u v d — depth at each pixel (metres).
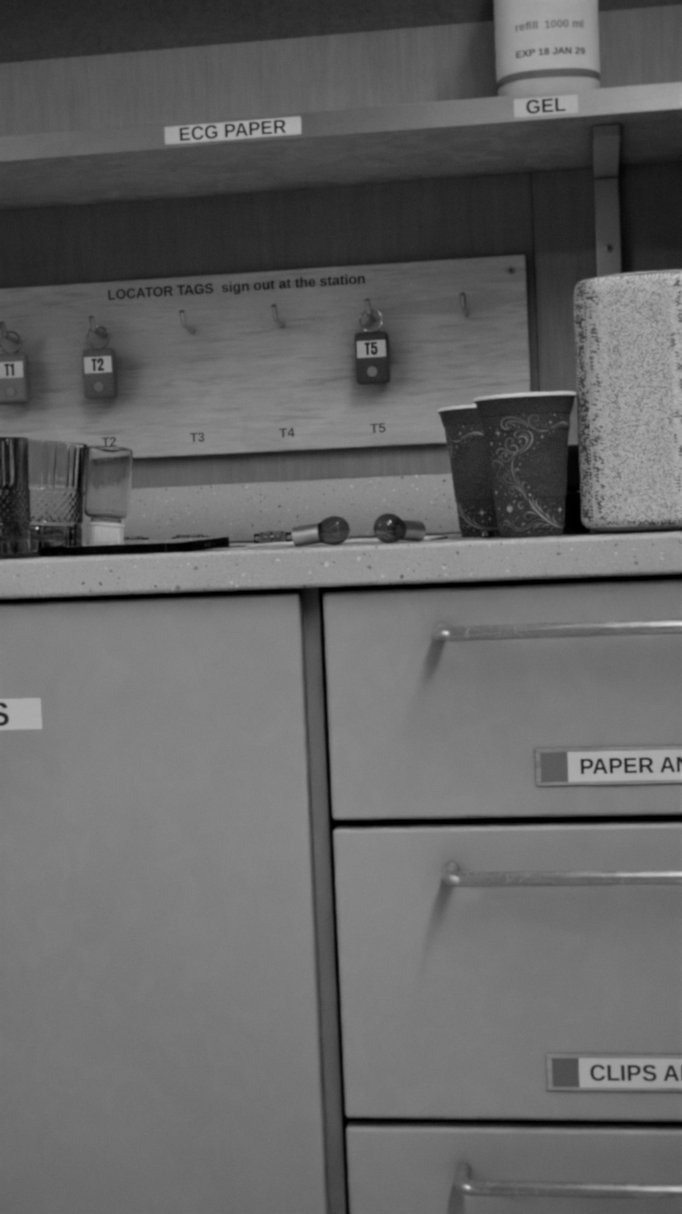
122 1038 1.369
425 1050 1.333
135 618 1.349
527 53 1.558
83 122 1.792
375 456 1.765
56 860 1.370
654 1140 1.310
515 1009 1.321
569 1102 1.319
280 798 1.339
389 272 1.739
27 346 1.800
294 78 1.756
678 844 1.295
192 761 1.348
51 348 1.796
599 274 1.708
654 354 1.312
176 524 1.780
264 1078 1.354
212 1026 1.358
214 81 1.769
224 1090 1.359
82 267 1.801
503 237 1.734
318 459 1.774
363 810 1.330
